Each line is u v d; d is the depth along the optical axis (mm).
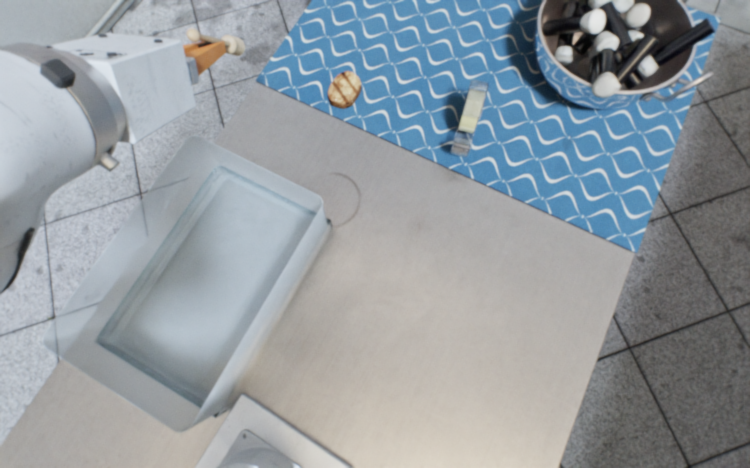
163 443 534
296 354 561
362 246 603
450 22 713
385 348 560
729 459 1266
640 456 1276
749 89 1644
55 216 1575
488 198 619
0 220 193
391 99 671
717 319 1389
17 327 1456
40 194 208
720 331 1377
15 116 184
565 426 525
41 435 541
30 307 1475
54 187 217
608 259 586
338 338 566
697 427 1295
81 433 540
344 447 526
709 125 1602
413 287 583
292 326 572
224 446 520
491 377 545
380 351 559
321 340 566
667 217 1499
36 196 206
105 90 241
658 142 634
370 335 565
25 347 1434
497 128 649
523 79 675
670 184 1536
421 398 540
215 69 1752
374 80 683
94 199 1591
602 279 578
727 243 1464
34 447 537
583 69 653
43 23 1568
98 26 1759
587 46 640
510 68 682
